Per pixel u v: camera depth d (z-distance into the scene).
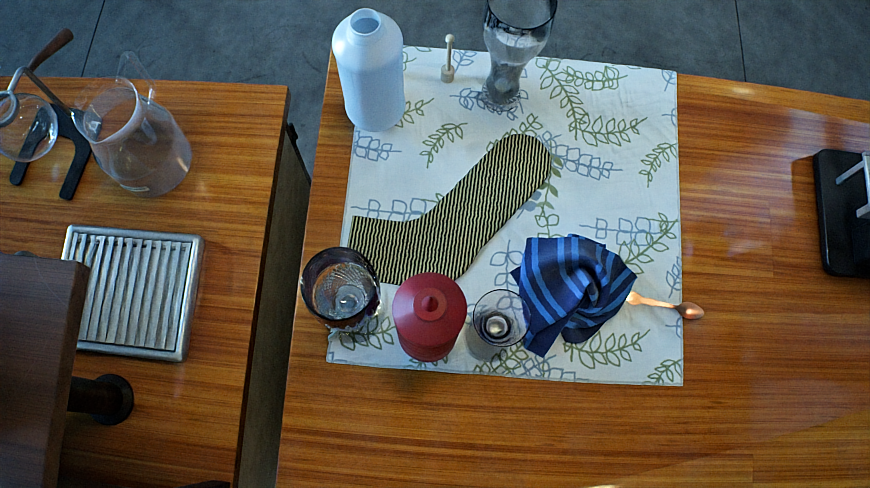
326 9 2.071
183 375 0.860
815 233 0.950
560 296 0.906
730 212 0.956
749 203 0.960
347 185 0.955
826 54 2.073
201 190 0.930
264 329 0.993
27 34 2.043
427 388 0.882
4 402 0.392
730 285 0.926
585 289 0.880
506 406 0.877
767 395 0.884
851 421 0.873
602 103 0.998
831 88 2.038
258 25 2.052
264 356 1.004
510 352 0.895
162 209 0.921
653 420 0.874
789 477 0.852
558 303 0.901
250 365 0.885
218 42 2.034
